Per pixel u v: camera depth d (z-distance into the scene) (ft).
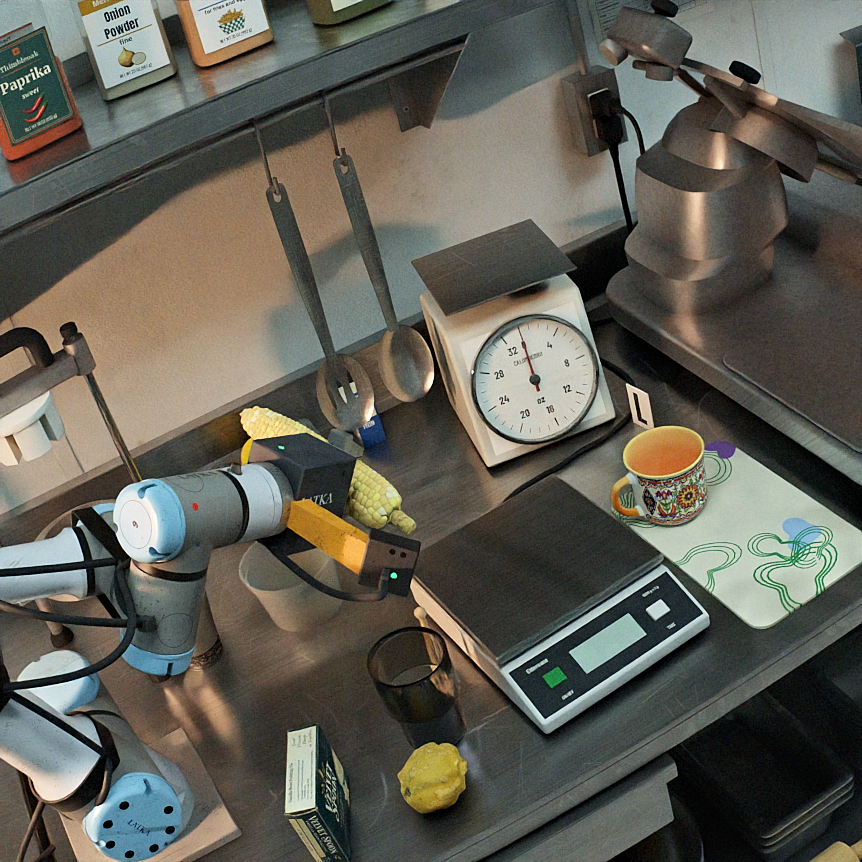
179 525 2.827
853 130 4.146
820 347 4.770
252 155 4.943
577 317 4.895
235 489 3.035
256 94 3.828
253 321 5.246
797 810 5.135
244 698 4.136
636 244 5.389
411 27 4.005
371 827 3.538
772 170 5.027
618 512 4.391
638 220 5.417
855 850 5.210
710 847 5.598
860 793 5.648
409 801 3.452
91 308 4.835
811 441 4.416
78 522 3.291
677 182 5.034
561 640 3.855
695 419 4.985
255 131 4.171
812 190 5.528
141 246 4.847
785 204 5.139
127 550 2.848
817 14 6.135
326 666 4.204
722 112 4.941
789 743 5.641
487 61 5.314
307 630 4.387
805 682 6.378
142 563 2.894
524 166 5.627
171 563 2.880
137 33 3.974
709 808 5.809
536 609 3.913
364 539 3.082
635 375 5.354
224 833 3.549
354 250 5.361
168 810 3.044
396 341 4.855
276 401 5.288
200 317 5.109
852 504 4.327
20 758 2.791
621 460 4.863
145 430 5.177
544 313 4.850
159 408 5.172
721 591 4.092
